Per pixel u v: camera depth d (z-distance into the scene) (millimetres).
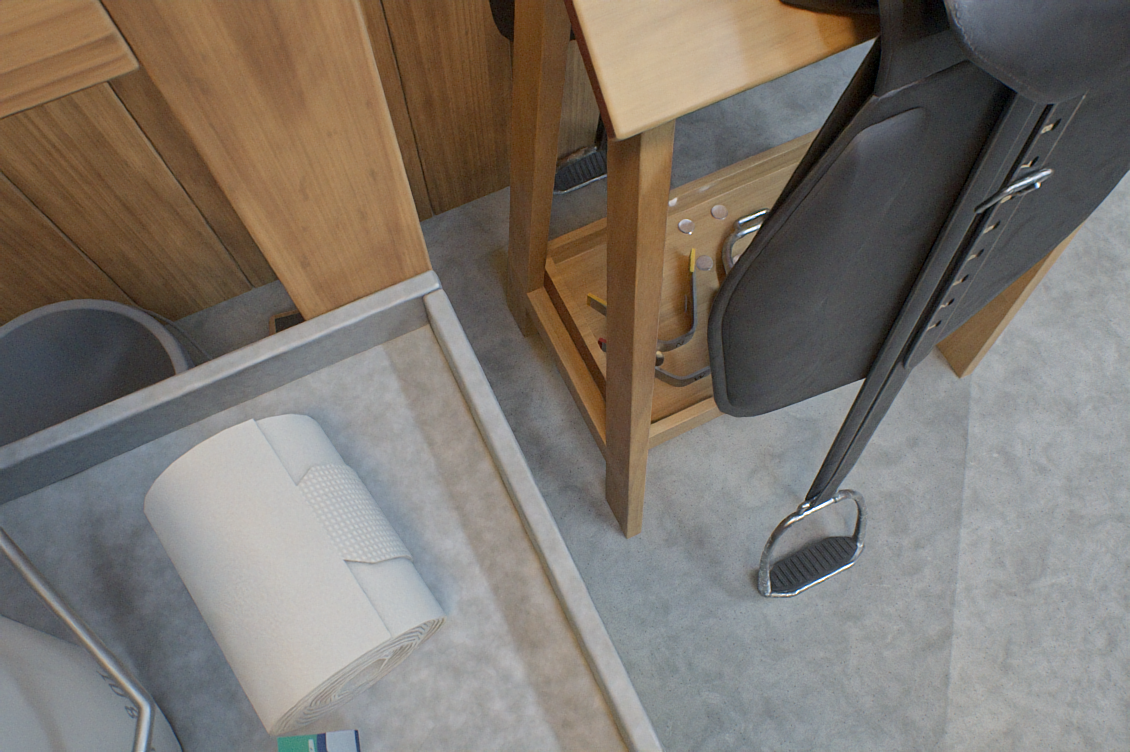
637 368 666
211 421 422
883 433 1077
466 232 1193
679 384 905
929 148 432
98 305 904
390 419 422
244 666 318
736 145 1242
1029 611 994
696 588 1008
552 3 507
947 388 1098
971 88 405
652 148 459
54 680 277
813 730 949
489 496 407
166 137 865
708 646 984
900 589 1005
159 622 387
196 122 274
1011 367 1108
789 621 993
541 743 366
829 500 885
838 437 757
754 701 961
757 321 484
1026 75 355
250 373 402
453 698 373
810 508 885
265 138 294
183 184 933
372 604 319
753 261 446
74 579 394
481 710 371
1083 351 1115
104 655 217
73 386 1005
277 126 291
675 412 901
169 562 397
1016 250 594
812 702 960
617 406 771
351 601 315
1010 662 973
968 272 521
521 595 389
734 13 383
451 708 372
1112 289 1148
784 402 634
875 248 496
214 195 969
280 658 308
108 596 391
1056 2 338
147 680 378
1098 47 361
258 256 1102
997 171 475
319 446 361
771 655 979
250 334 1138
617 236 559
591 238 952
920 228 501
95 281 1007
